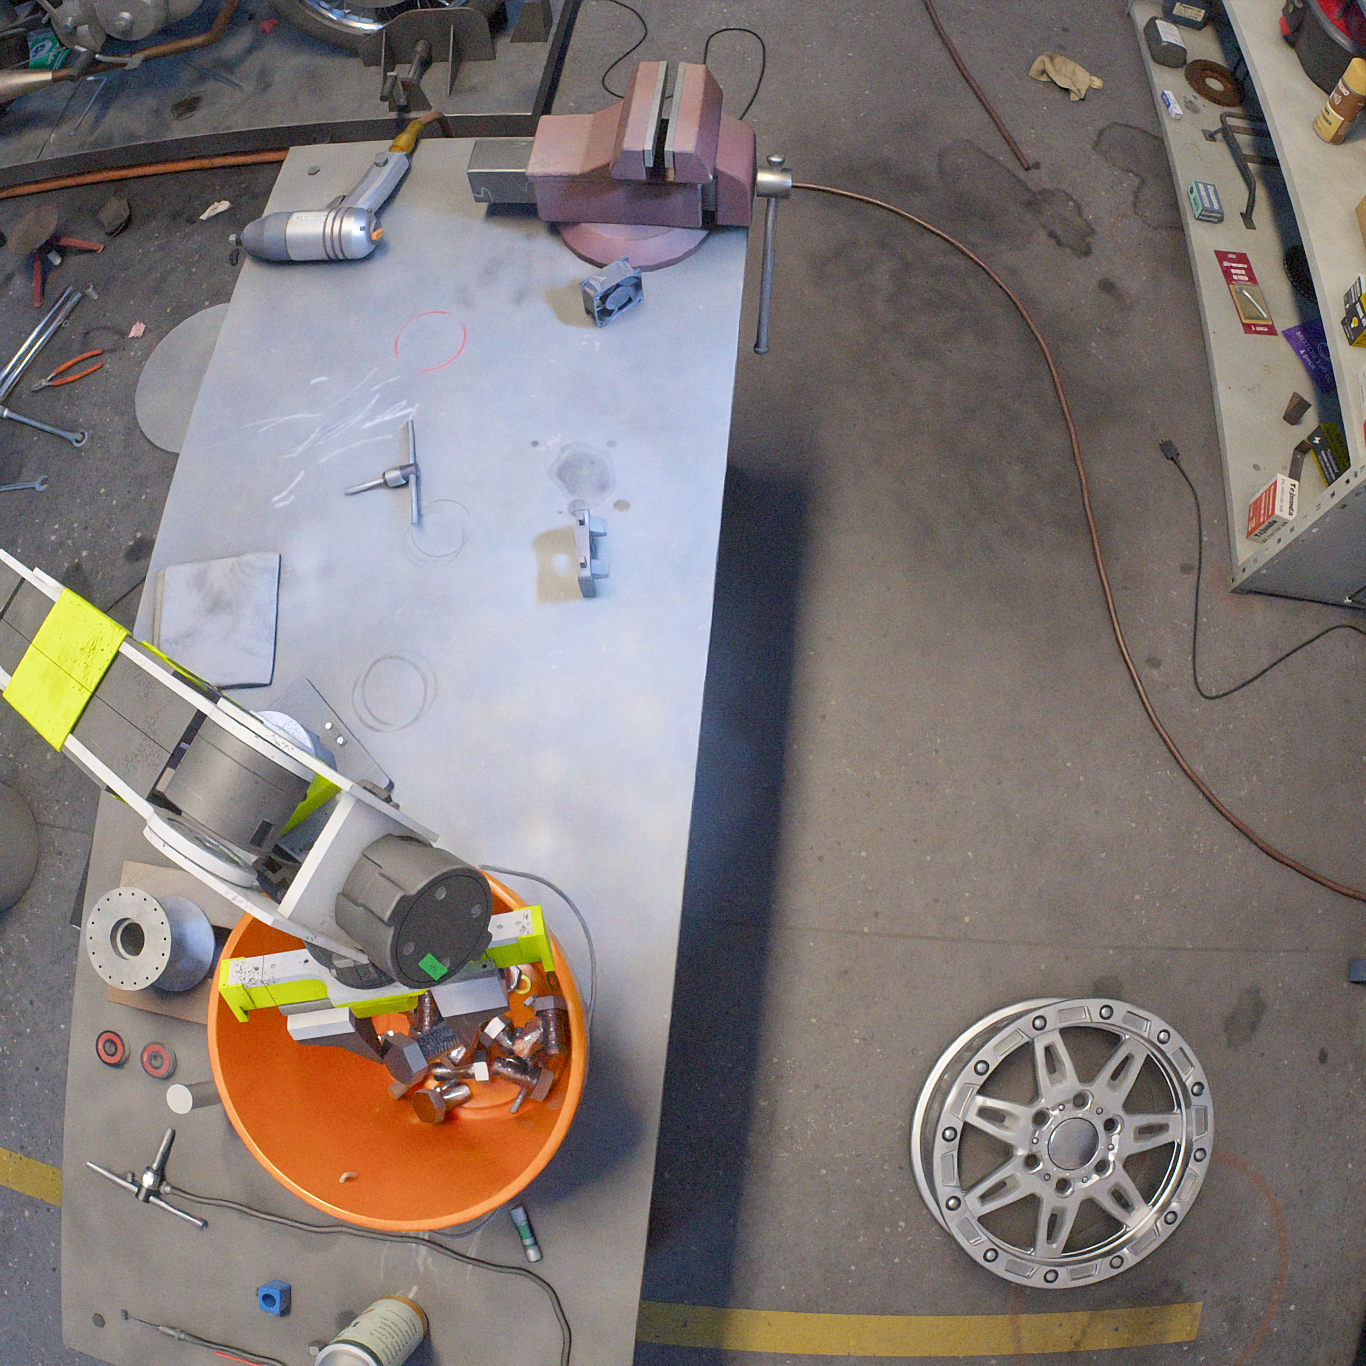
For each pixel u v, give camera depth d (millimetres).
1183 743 1804
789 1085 1676
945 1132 1457
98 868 958
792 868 1768
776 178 1045
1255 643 1849
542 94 2094
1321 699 1817
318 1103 750
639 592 1017
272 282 1130
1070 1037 1679
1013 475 1944
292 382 1091
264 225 1083
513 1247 863
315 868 437
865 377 2003
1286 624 1857
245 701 999
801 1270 1591
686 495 1042
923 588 1889
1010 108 2202
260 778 425
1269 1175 1591
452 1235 756
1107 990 1697
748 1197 1628
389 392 1082
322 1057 797
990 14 2302
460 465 1057
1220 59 2215
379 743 985
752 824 1789
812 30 2279
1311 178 1535
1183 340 2024
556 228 1134
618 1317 844
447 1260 860
